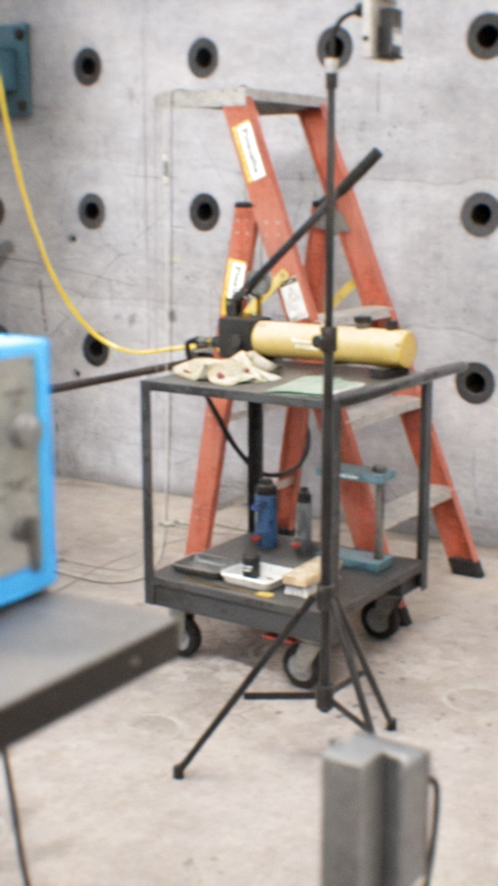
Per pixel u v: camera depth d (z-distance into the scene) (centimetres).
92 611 101.0
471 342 366.6
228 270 321.3
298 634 262.0
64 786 224.3
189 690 267.2
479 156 355.2
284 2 382.2
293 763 233.0
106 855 200.9
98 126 431.7
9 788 123.0
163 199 421.3
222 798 219.7
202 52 406.1
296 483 372.4
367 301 348.5
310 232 352.3
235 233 318.6
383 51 191.8
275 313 403.7
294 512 376.4
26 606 102.2
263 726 249.2
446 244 365.7
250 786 224.1
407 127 366.3
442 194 363.7
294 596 267.5
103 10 421.8
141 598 327.8
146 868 197.0
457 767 231.2
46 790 222.8
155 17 410.3
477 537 376.5
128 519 406.8
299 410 368.8
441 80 357.8
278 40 385.7
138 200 427.4
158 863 198.5
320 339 205.2
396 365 276.6
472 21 349.7
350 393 246.4
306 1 377.9
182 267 421.7
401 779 99.0
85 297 448.6
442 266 367.6
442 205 364.3
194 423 430.4
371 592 270.4
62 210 447.7
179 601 279.1
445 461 345.2
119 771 230.0
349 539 382.6
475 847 203.0
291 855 200.7
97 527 397.2
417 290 373.6
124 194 430.4
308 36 379.5
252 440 314.9
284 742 241.9
